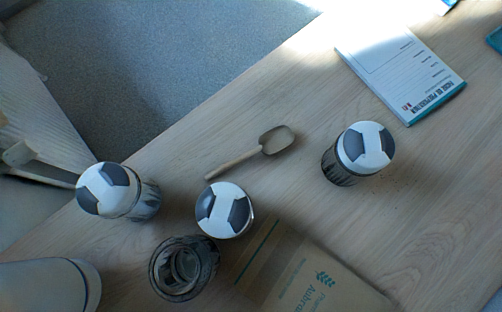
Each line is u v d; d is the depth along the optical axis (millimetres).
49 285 288
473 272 428
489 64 538
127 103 1500
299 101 519
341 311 389
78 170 965
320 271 405
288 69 540
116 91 1522
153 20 1664
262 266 408
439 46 552
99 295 375
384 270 430
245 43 1607
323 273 404
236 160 462
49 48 1612
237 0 1702
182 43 1612
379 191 467
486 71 533
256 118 509
